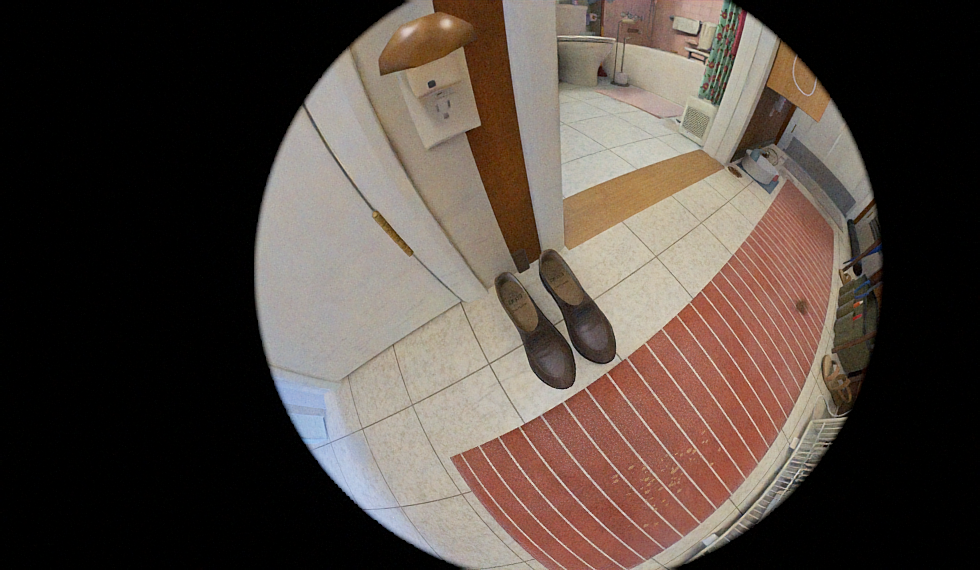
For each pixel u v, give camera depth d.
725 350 0.389
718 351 0.389
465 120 0.183
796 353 0.355
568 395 0.369
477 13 0.088
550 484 0.272
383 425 0.297
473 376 0.382
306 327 0.179
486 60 0.140
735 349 0.387
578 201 0.598
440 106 0.152
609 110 0.989
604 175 0.667
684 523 0.191
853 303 0.299
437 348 0.406
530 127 0.232
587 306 0.395
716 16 0.631
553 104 0.223
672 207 0.601
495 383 0.378
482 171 0.256
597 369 0.393
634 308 0.453
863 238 0.492
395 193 0.186
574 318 0.394
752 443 0.266
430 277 0.337
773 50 0.221
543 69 0.173
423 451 0.286
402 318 0.357
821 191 0.835
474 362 0.396
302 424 0.153
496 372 0.389
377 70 0.080
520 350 0.412
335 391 0.308
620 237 0.543
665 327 0.424
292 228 0.103
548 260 0.481
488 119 0.202
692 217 0.584
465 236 0.323
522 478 0.277
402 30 0.058
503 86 0.177
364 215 0.181
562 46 1.014
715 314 0.432
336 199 0.138
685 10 0.779
